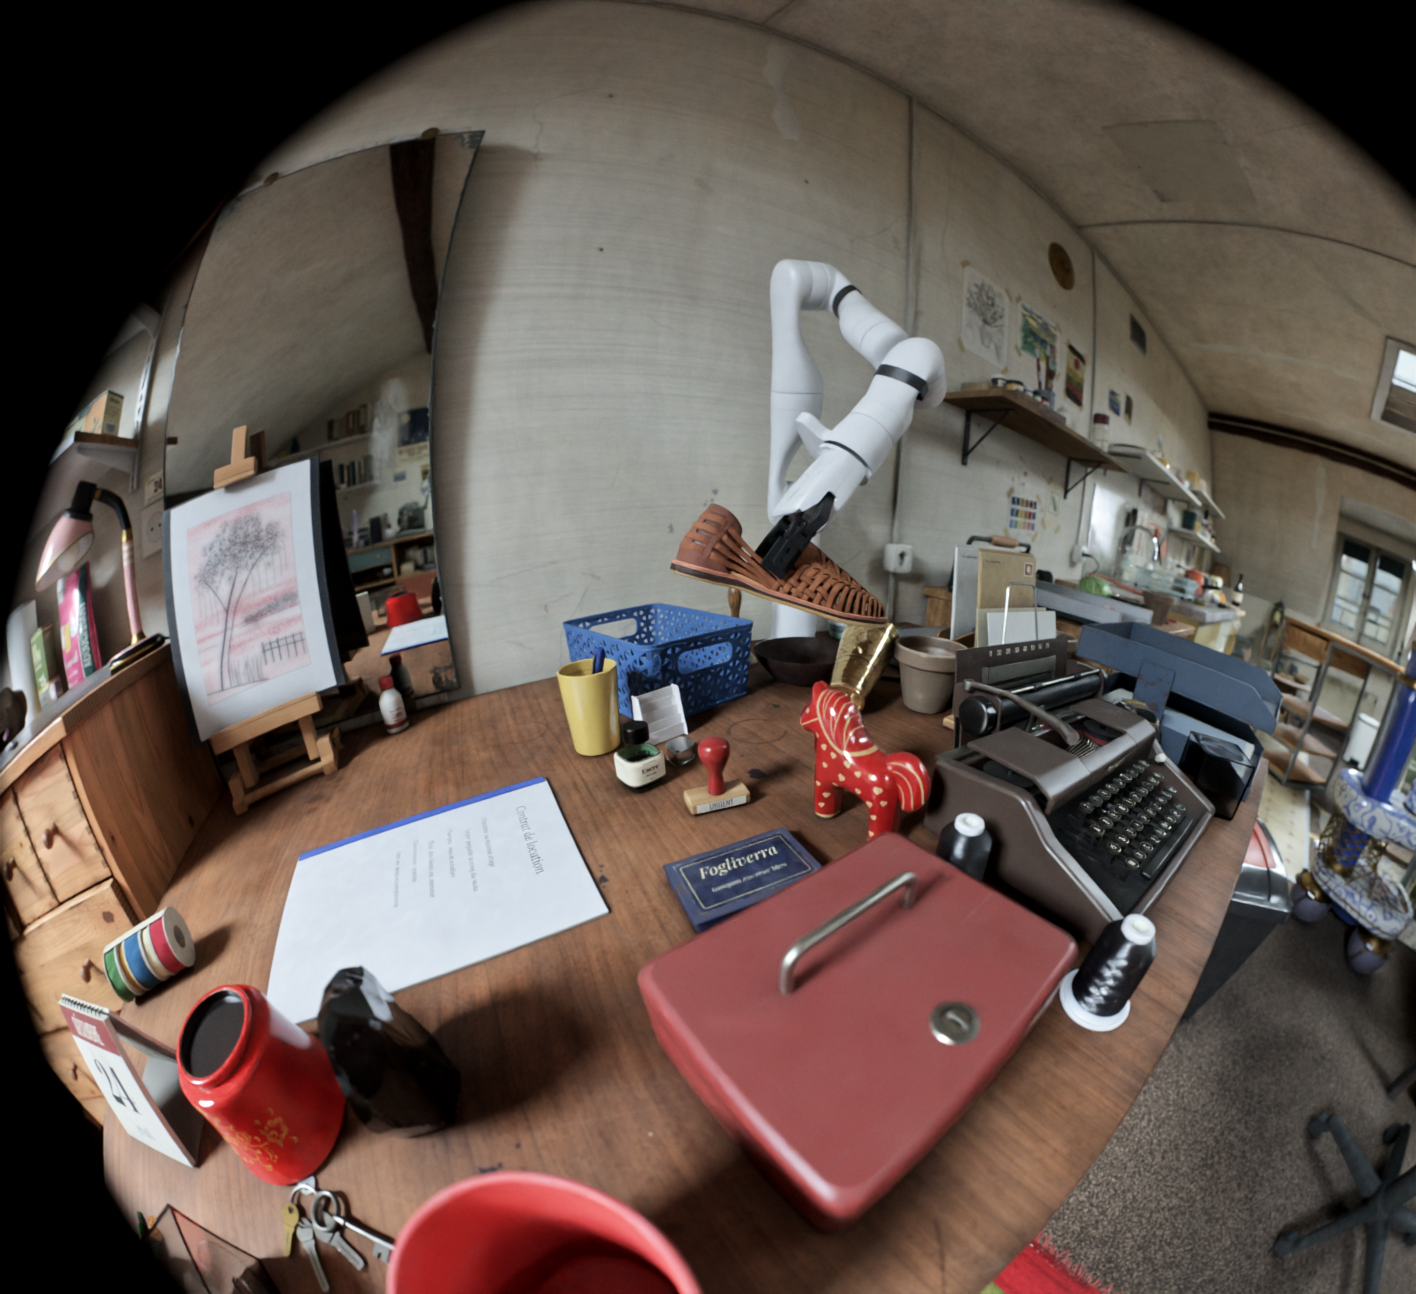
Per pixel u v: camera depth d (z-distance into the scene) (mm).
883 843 324
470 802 445
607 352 611
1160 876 359
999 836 380
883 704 748
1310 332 857
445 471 551
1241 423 2312
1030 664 560
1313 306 674
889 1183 148
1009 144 609
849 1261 152
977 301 975
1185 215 629
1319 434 1793
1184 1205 552
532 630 767
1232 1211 496
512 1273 103
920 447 1112
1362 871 1059
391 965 256
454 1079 195
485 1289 86
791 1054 188
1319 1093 654
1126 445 1559
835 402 918
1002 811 372
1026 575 763
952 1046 192
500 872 363
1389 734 866
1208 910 356
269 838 340
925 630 1143
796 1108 166
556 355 564
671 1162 191
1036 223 913
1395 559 2152
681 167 441
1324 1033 806
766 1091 171
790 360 630
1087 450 1316
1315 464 2032
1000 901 276
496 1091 204
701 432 790
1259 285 786
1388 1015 755
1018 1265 529
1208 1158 628
